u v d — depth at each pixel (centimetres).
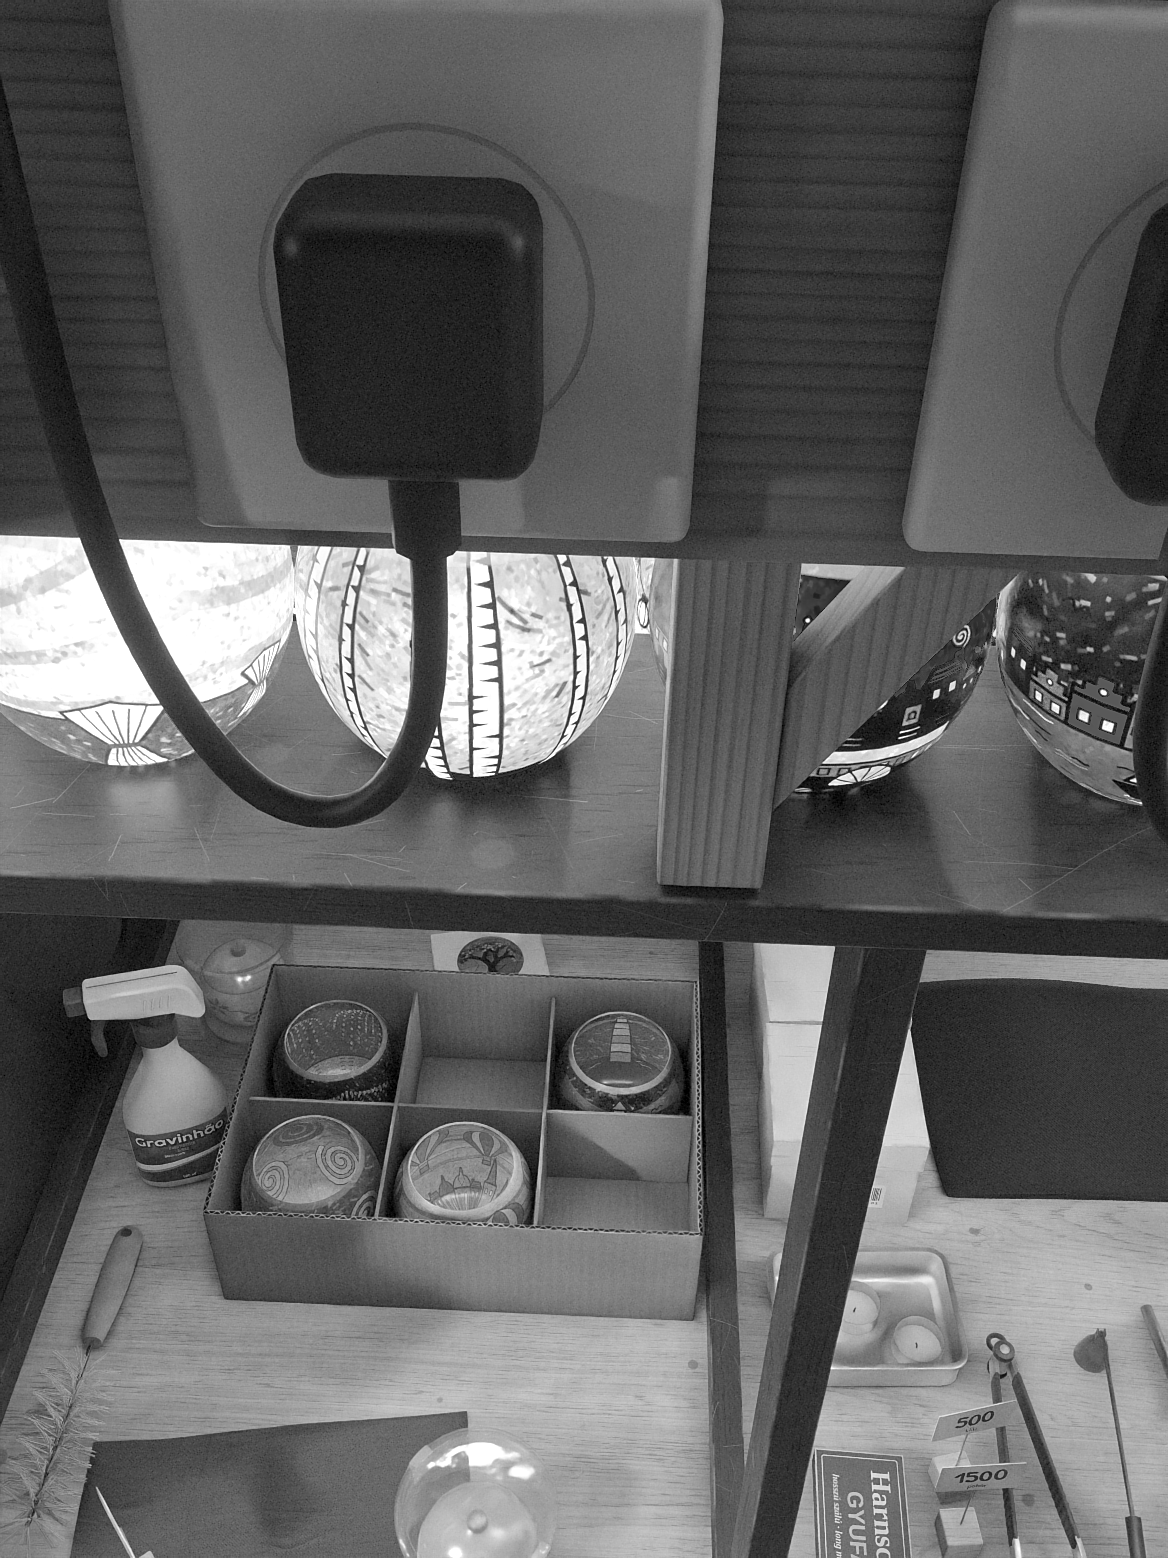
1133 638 43.0
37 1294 113.6
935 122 21.5
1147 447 21.1
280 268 20.1
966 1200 123.8
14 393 24.8
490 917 45.6
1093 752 45.8
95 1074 128.7
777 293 23.2
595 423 23.7
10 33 21.2
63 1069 123.3
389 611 43.0
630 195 21.4
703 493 25.4
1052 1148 126.0
